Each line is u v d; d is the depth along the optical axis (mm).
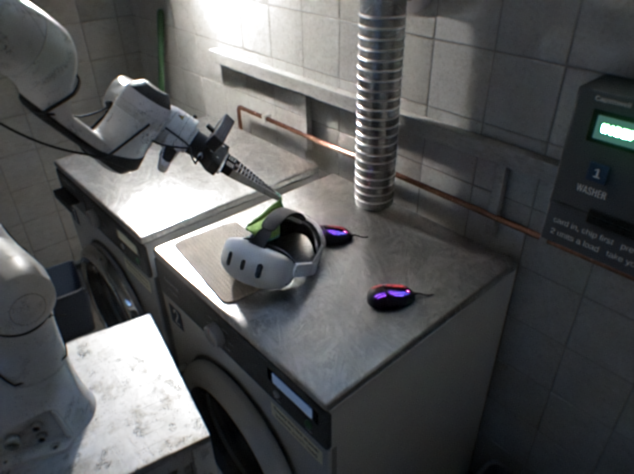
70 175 1531
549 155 1063
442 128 1193
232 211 1404
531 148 1087
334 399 843
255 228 1169
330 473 940
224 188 1449
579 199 938
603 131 860
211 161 1084
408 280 1096
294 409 931
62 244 2446
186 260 1162
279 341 951
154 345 1132
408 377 1001
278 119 1726
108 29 2201
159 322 1407
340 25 1358
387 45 1111
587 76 950
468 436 1429
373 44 1114
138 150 986
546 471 1411
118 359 1099
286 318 1002
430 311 1014
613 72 915
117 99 969
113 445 927
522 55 1026
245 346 993
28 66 746
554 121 1028
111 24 2201
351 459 977
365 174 1287
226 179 1494
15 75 756
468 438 1437
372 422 973
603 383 1171
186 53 2018
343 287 1079
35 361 846
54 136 2228
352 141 1494
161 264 1197
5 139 2106
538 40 992
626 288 1047
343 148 1535
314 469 978
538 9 970
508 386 1397
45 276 755
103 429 955
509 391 1401
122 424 964
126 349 1123
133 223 1299
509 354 1351
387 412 1001
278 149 1665
